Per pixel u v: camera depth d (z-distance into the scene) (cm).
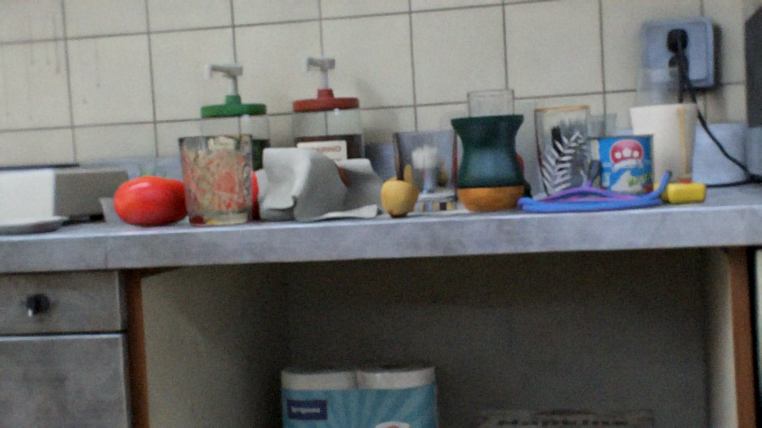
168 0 198.1
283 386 164.0
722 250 133.2
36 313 137.3
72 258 134.7
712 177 180.9
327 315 194.3
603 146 140.0
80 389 138.7
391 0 190.2
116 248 133.5
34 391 139.9
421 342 191.2
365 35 191.5
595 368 185.6
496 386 189.1
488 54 187.5
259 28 195.1
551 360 187.0
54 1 202.4
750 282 130.5
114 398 137.8
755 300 125.9
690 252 181.6
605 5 183.3
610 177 139.7
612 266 184.2
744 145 179.7
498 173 130.5
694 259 181.6
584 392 186.2
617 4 182.9
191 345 153.0
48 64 203.3
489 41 187.3
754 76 158.0
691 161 149.7
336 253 128.2
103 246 133.8
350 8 191.7
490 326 188.7
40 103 204.0
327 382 160.7
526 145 186.5
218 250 131.0
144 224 141.8
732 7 179.5
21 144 205.2
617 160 139.1
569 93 185.2
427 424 159.9
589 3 183.8
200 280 157.1
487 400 189.5
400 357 192.1
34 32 203.5
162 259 132.4
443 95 189.4
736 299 124.6
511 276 187.5
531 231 123.6
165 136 199.6
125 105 200.8
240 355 171.5
